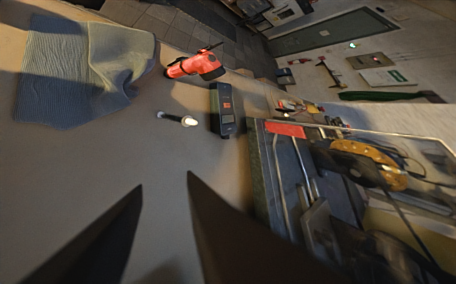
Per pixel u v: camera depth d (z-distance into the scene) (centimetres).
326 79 240.7
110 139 16.1
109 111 14.8
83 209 12.6
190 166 20.6
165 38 133.8
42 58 15.3
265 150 27.5
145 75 22.9
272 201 22.2
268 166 25.7
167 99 23.4
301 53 302.0
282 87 292.5
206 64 16.0
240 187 24.5
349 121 87.7
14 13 16.0
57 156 13.1
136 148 17.4
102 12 103.4
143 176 16.5
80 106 15.1
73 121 14.3
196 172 20.7
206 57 16.1
